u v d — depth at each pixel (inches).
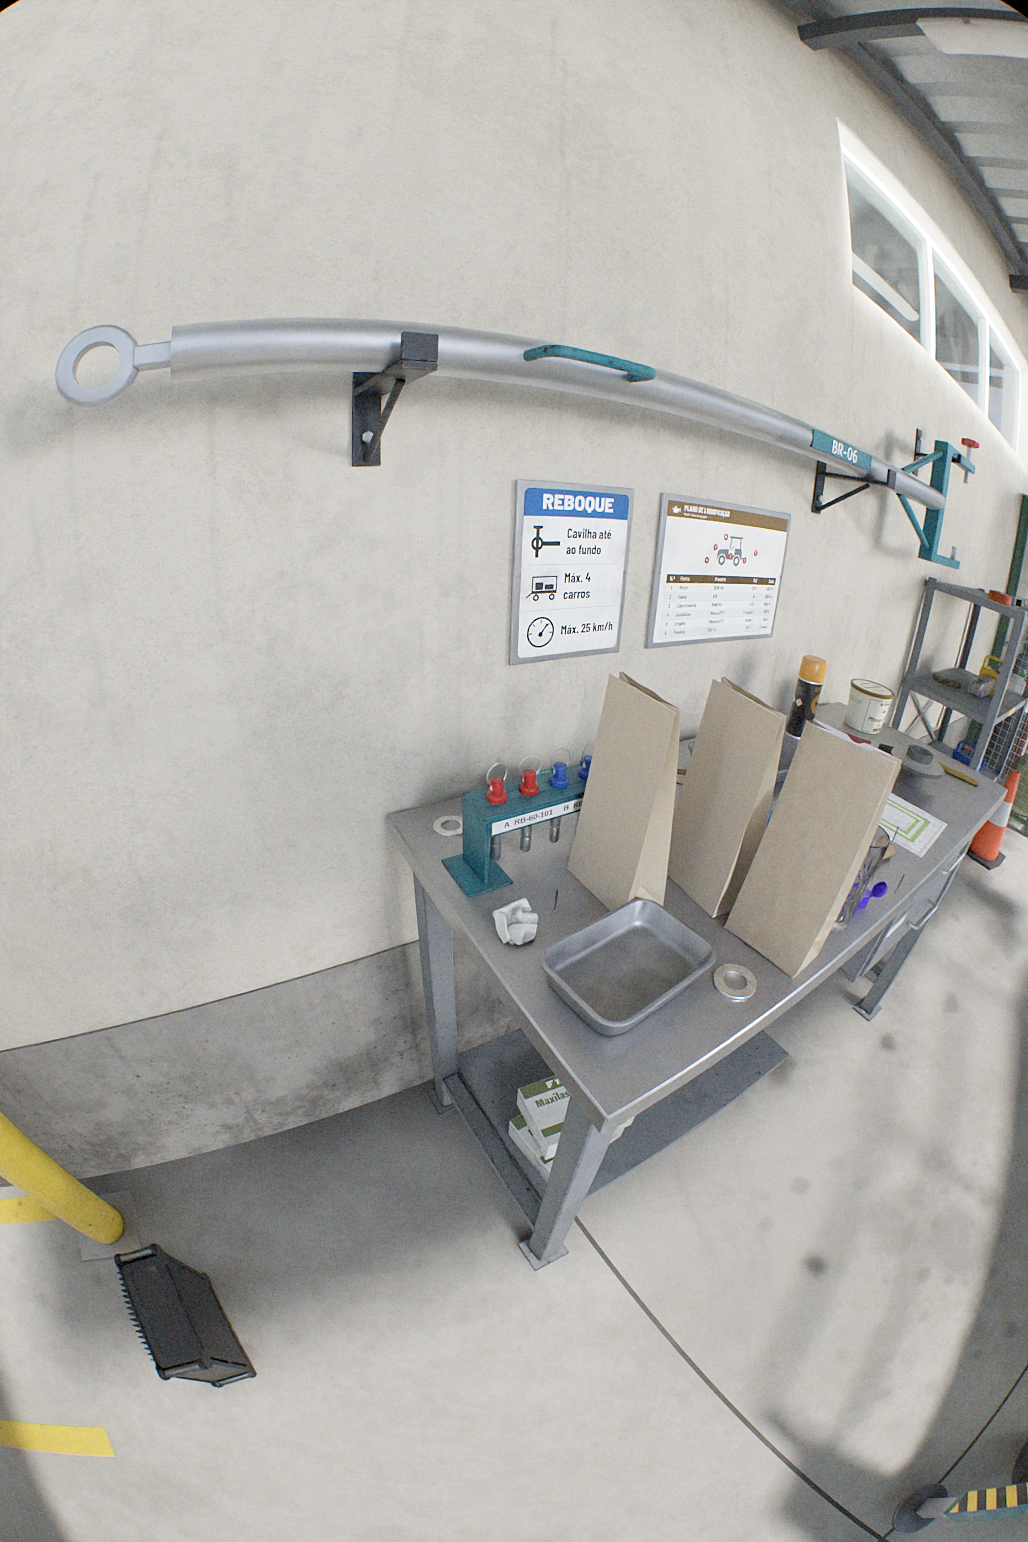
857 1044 56.44
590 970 25.08
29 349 13.96
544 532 32.79
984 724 59.95
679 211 24.50
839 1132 46.43
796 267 30.49
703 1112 44.54
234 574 25.41
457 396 26.34
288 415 22.78
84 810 26.11
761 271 29.58
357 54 10.71
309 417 23.35
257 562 25.75
